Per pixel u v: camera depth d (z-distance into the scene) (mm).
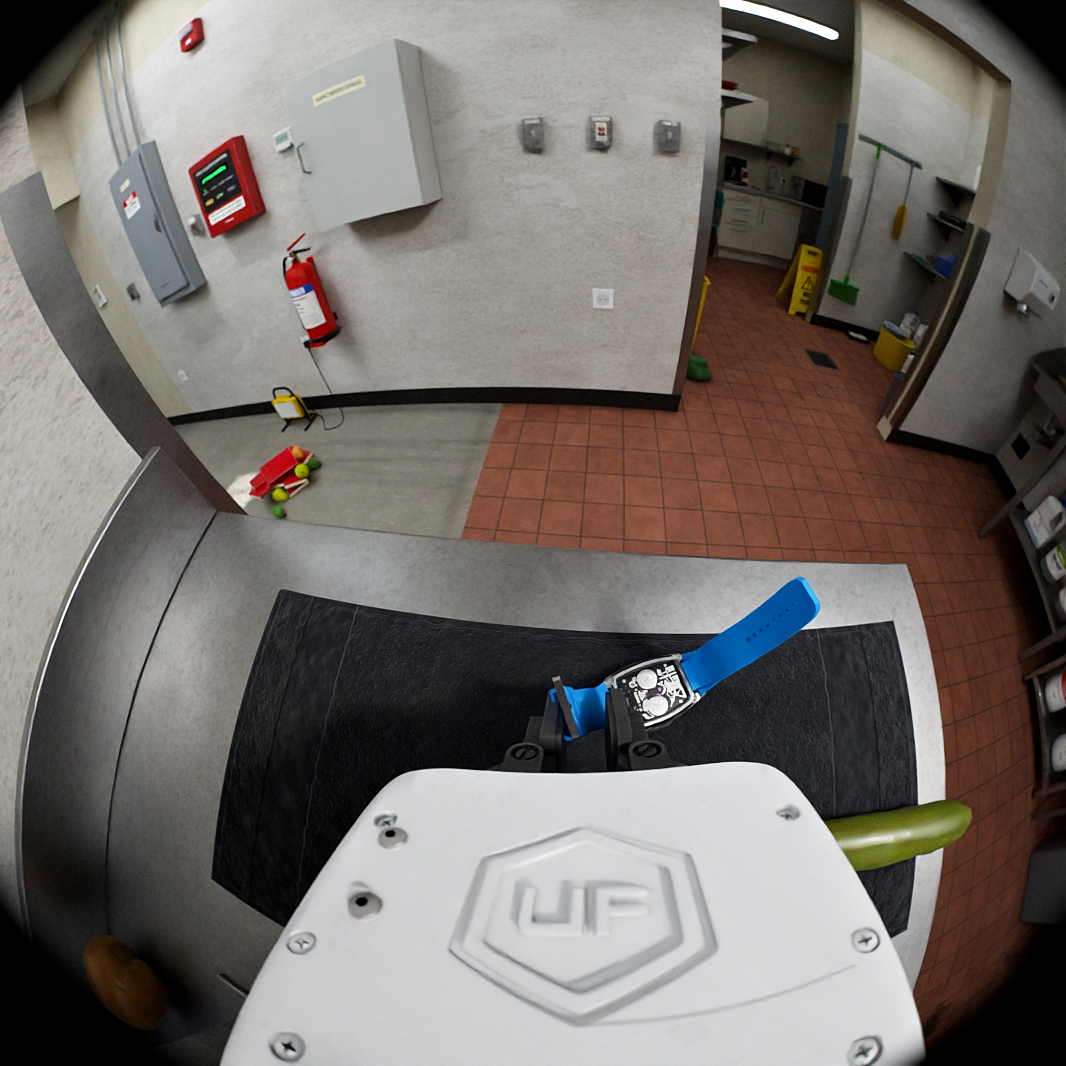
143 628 204
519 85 682
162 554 234
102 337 152
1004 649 742
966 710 677
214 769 157
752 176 2869
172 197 801
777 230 2953
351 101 597
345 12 357
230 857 116
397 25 452
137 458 218
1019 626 764
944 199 1057
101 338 151
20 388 81
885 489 1337
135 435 212
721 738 168
